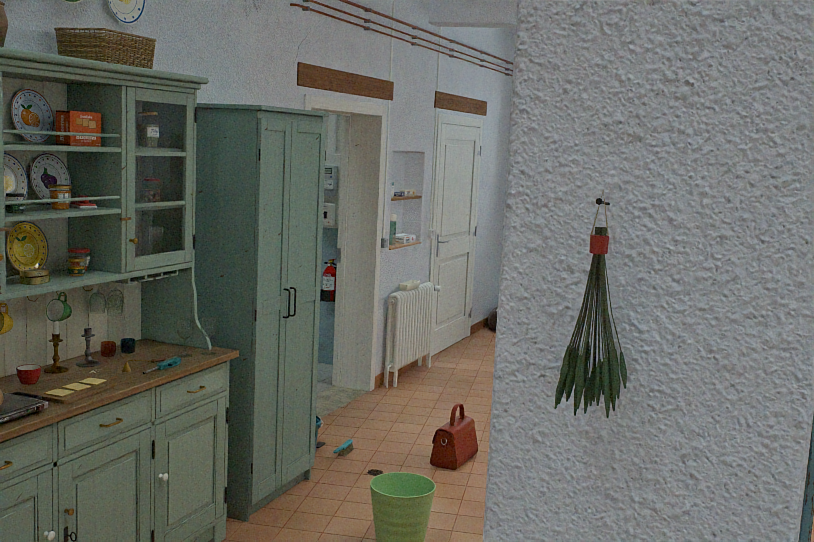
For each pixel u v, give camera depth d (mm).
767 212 1045
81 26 3635
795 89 1019
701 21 1049
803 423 1059
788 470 1070
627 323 1123
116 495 3396
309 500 4634
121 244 3546
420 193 7361
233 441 4313
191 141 3896
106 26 3767
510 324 1182
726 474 1098
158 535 3661
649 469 1134
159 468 3622
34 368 3381
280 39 5060
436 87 7392
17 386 3299
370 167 6504
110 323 3941
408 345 7052
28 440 2941
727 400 1087
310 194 4566
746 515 1094
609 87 1098
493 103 8883
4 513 2896
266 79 4966
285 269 4390
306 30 5321
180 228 3991
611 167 1108
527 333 1175
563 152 1129
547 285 1157
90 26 3681
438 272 7897
